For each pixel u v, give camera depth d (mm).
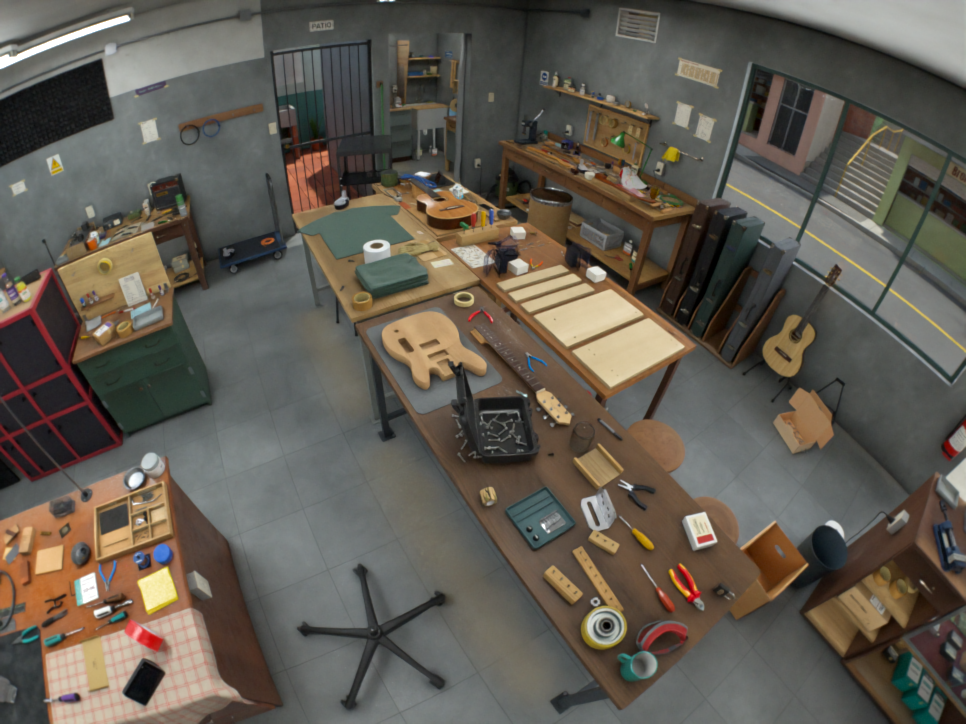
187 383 2457
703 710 1451
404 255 2435
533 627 1816
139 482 1396
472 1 3722
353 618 1795
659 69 3132
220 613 1385
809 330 2702
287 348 3146
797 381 3081
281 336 3245
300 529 2113
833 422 2688
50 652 815
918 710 1050
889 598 1262
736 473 2485
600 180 3530
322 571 1955
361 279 2267
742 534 2160
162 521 1286
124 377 2147
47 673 756
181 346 2304
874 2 853
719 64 2639
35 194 2500
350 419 2693
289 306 3535
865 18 1089
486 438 1598
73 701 719
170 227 3144
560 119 4446
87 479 2100
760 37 2231
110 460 2240
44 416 1855
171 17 2388
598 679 979
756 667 1572
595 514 1378
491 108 4770
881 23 1033
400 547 2096
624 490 1453
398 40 5467
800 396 2716
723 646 1684
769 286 2721
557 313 2164
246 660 1363
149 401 2348
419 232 2779
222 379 2867
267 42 3043
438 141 6974
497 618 1847
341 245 2617
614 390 1814
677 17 2714
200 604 1241
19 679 692
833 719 1260
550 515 1370
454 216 2745
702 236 3139
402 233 2754
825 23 1541
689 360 3282
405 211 3027
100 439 2215
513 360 1865
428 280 2356
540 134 4495
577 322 2119
